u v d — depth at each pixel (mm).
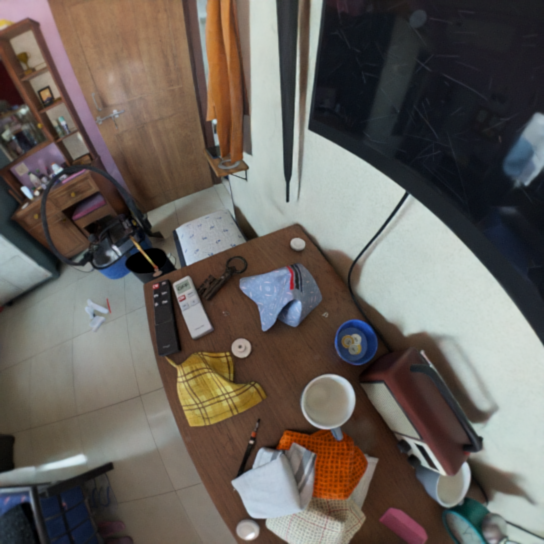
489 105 54
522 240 67
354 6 76
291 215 560
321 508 138
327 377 248
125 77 749
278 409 266
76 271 1260
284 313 342
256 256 449
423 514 124
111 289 1195
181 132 1334
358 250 353
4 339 731
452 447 132
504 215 75
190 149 1506
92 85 650
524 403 96
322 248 476
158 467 583
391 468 191
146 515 394
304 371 306
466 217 102
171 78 937
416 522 117
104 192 1162
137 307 1136
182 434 226
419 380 196
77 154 979
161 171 1501
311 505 140
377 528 125
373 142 152
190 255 881
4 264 700
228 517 146
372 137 150
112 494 411
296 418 257
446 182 107
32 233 867
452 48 51
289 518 129
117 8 374
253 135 558
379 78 108
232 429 241
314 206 432
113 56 595
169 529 372
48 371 731
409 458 175
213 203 1801
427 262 219
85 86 624
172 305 357
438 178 112
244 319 360
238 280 410
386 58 91
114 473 496
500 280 88
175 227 1598
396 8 57
